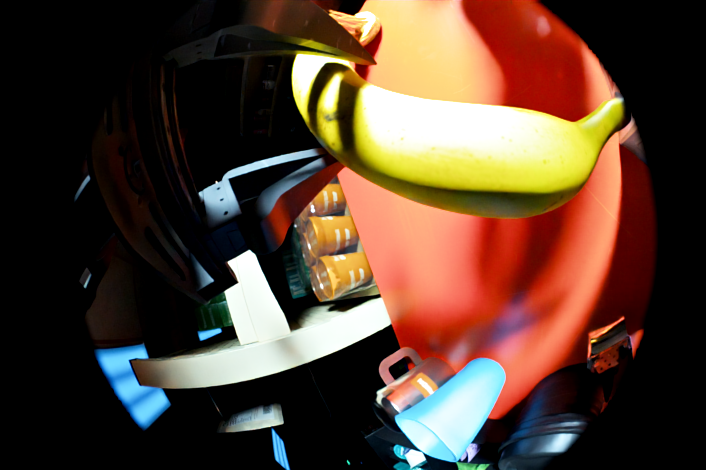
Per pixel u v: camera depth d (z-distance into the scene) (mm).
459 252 151
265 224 62
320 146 2146
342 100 57
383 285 263
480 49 70
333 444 2371
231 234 60
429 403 98
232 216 59
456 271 156
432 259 179
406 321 232
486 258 128
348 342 266
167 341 775
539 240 88
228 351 179
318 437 2360
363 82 58
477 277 138
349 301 632
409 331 230
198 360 145
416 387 147
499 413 101
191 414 461
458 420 71
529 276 97
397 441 135
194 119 1880
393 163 53
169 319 807
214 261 63
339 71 59
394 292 244
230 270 75
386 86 172
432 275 183
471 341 146
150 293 765
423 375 162
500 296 119
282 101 1471
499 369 108
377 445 155
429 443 84
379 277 268
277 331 242
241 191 84
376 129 51
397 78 155
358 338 276
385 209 228
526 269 99
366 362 2677
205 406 751
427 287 191
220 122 2767
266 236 65
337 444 2403
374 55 167
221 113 2570
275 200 66
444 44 92
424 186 50
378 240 253
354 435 2034
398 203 206
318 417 2633
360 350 915
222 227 55
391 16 113
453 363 167
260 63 921
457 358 162
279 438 1820
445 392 103
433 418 76
